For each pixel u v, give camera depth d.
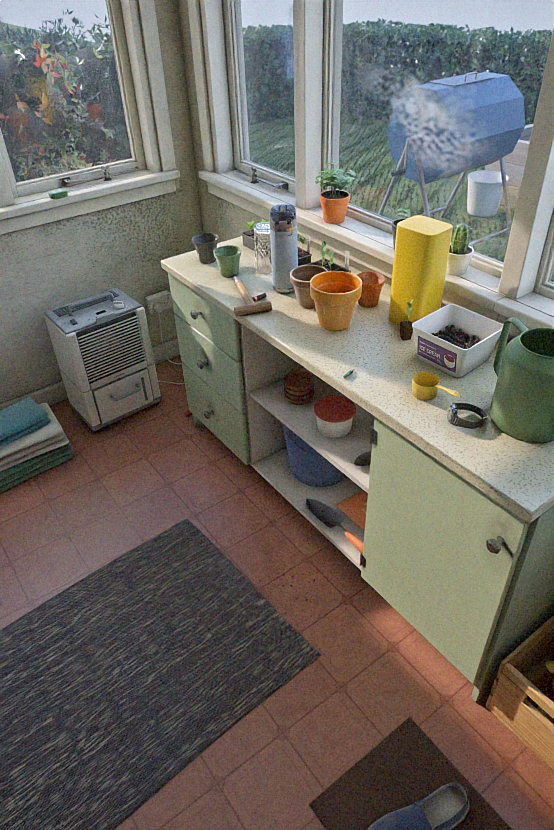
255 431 2.153
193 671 1.707
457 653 1.562
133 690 1.669
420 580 1.571
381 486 1.548
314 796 1.455
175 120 2.462
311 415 1.930
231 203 2.491
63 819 1.427
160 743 1.556
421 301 1.607
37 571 2.006
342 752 1.531
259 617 1.837
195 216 2.729
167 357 2.999
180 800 1.456
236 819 1.421
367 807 1.427
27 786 1.485
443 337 1.571
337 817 1.412
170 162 2.518
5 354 2.511
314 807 1.430
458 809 1.406
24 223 2.289
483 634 1.438
